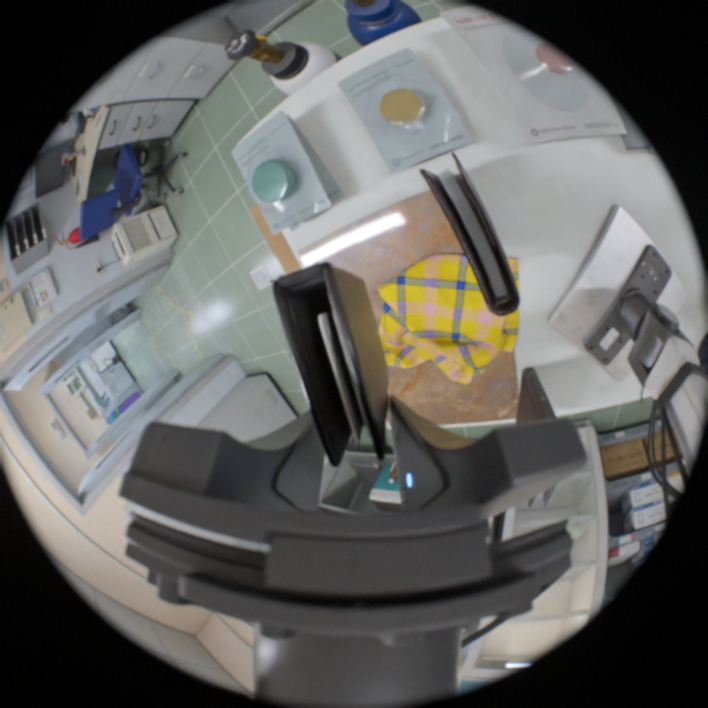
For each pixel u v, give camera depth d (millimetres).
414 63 171
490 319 346
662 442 82
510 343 360
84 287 1288
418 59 165
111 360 5701
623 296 212
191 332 2624
